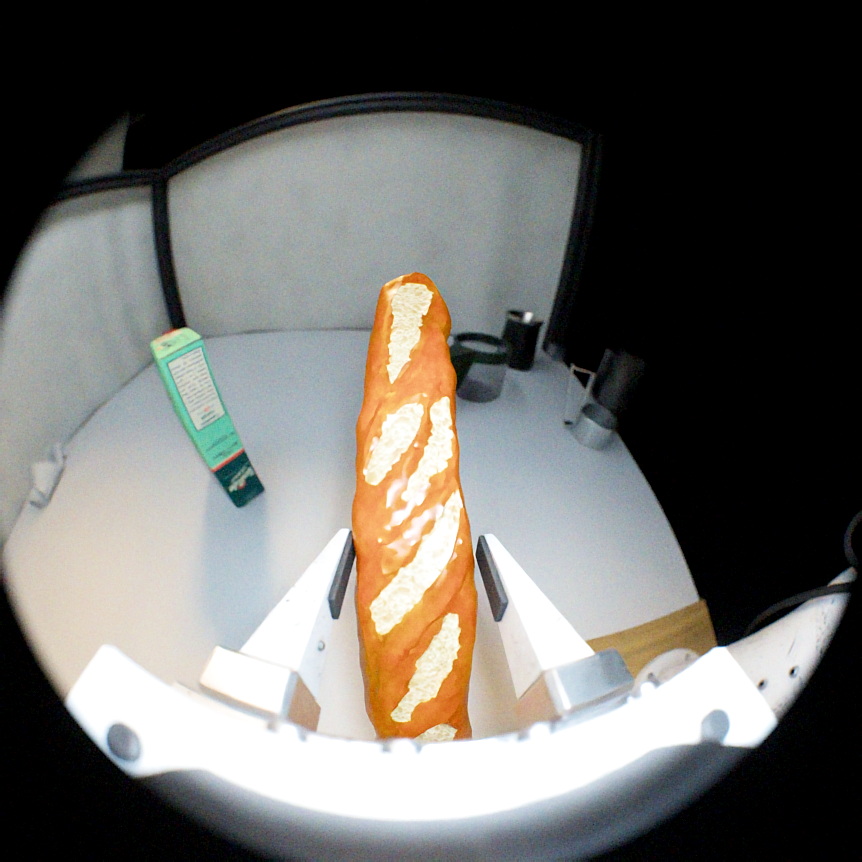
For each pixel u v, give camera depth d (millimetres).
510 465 318
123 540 164
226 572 182
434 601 69
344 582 71
